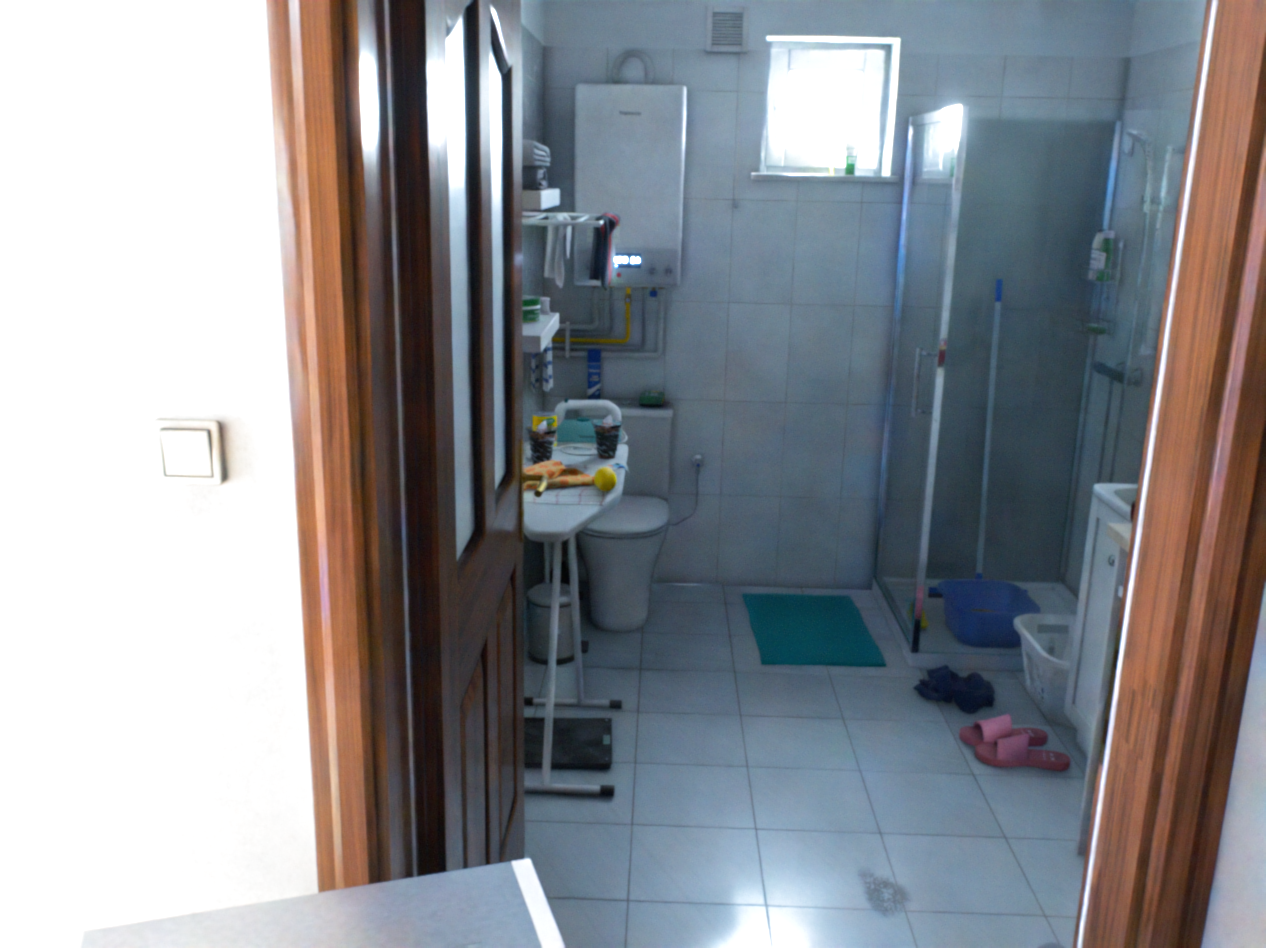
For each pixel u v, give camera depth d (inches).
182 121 51.55
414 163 59.21
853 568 190.68
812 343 181.12
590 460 134.67
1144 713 59.43
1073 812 125.23
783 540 189.78
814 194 175.17
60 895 62.37
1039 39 168.47
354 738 58.74
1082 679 134.97
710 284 179.19
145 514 56.49
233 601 57.56
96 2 50.34
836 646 167.18
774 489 187.54
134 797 60.65
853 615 179.01
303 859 61.33
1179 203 57.03
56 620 58.12
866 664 161.14
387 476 58.00
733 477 187.22
